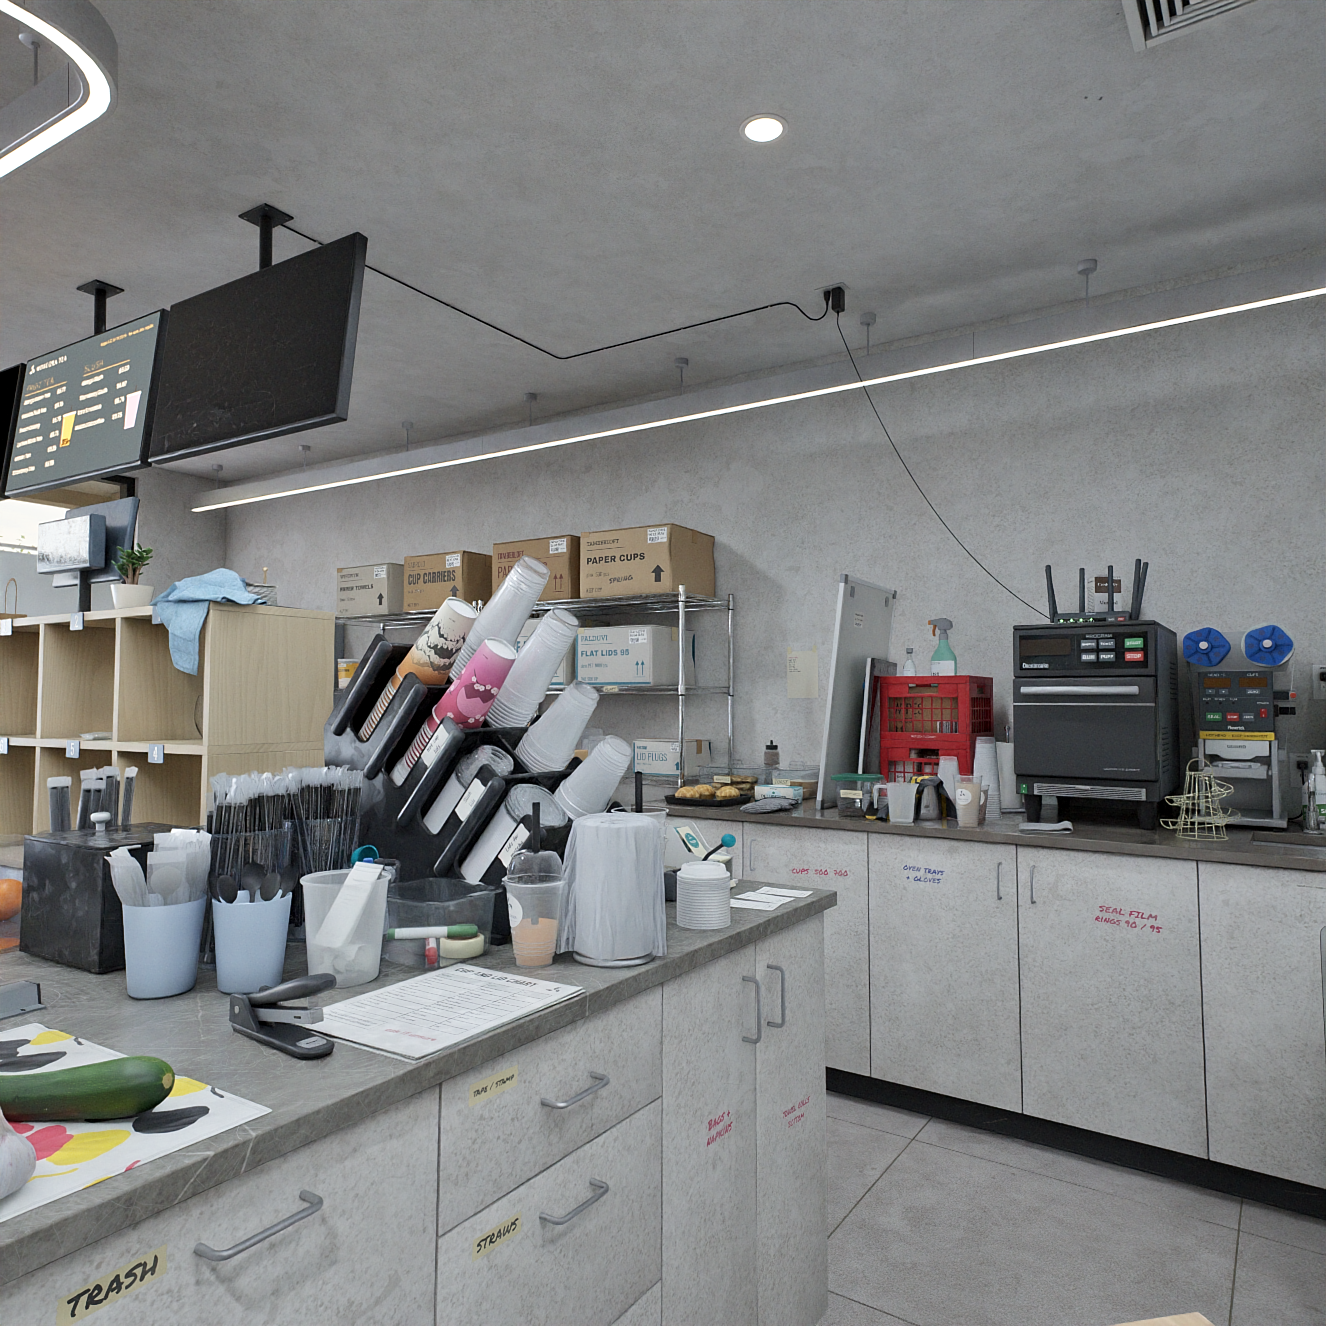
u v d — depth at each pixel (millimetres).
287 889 1327
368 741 1696
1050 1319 2048
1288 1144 2453
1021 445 3767
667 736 4633
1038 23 2205
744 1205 1636
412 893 1619
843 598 3393
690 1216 1492
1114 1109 2668
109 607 6167
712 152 2694
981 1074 2865
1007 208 3002
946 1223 2404
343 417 2701
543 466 5139
